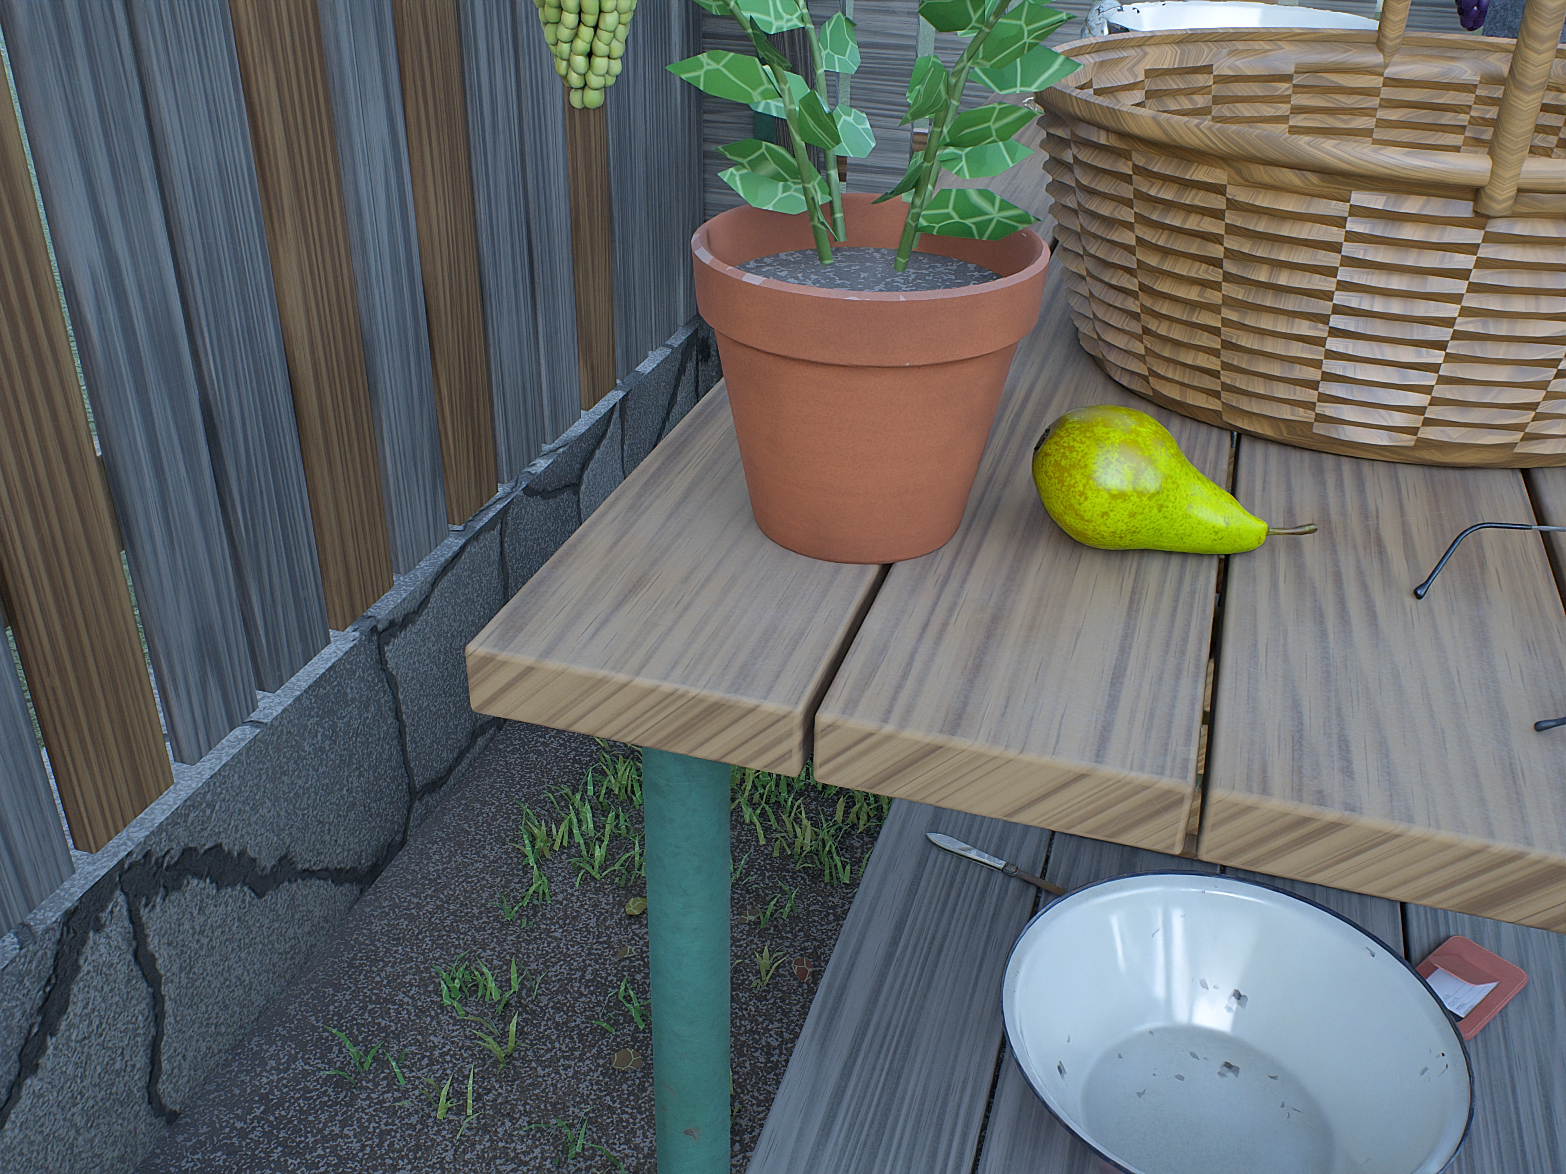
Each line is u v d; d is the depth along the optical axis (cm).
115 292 102.9
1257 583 58.2
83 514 103.4
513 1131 125.4
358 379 134.5
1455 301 61.7
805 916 149.3
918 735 48.8
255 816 129.8
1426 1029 96.5
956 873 122.4
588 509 191.8
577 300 179.9
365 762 146.8
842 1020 107.9
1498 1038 107.5
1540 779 47.1
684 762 59.4
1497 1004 109.6
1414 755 48.2
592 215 178.3
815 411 54.4
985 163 55.7
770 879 154.2
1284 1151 98.0
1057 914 104.5
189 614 116.6
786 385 54.3
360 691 143.6
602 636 53.8
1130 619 55.5
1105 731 49.0
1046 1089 91.0
